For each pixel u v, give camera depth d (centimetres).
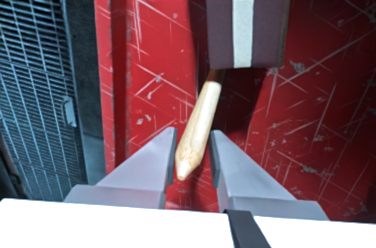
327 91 18.1
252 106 20.4
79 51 106.9
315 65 17.3
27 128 149.4
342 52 16.4
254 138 22.2
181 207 31.0
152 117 23.8
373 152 20.1
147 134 25.3
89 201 6.3
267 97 19.6
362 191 22.6
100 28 16.8
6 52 120.8
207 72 19.6
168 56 19.7
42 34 108.2
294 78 18.2
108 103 20.5
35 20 103.9
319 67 17.3
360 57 16.3
